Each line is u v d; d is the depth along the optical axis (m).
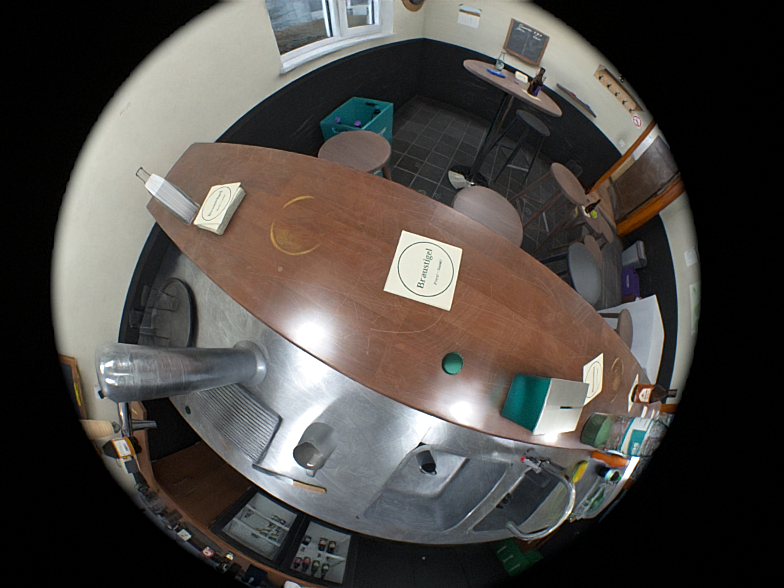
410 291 0.282
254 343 0.461
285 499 0.347
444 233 0.303
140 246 0.405
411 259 0.292
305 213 0.315
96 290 0.210
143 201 0.346
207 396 0.402
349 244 0.301
